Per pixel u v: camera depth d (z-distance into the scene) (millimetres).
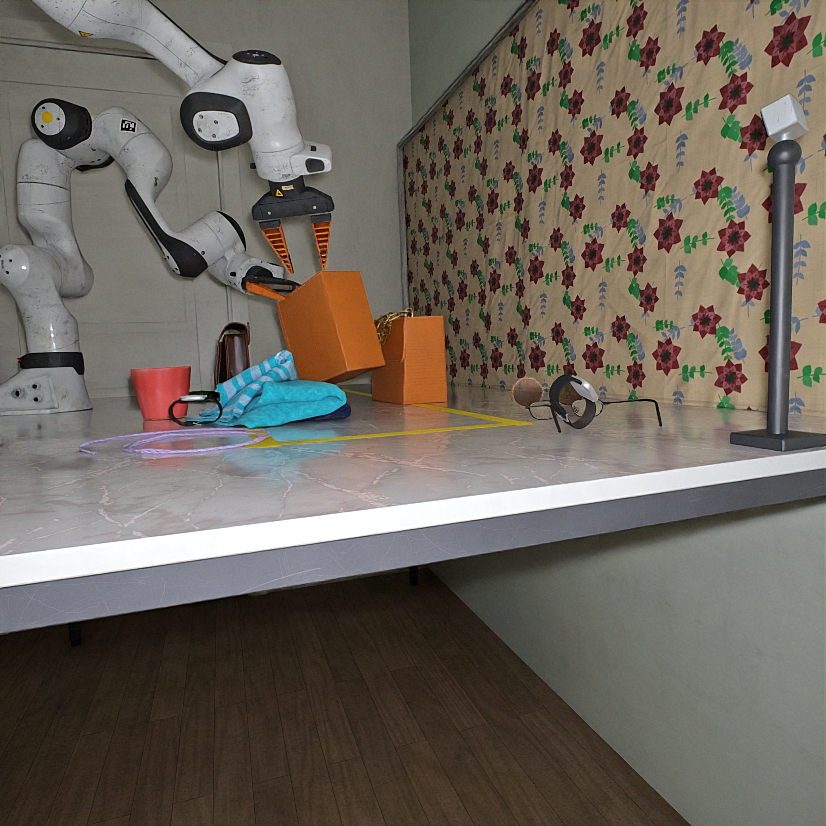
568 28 1220
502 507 419
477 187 1671
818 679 850
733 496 512
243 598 2292
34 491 477
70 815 1199
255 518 371
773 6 799
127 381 2109
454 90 1735
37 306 1314
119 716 1540
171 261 1291
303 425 890
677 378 1006
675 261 993
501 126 1517
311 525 371
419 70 2239
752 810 978
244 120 889
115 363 2091
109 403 1608
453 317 1884
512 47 1443
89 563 328
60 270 1343
